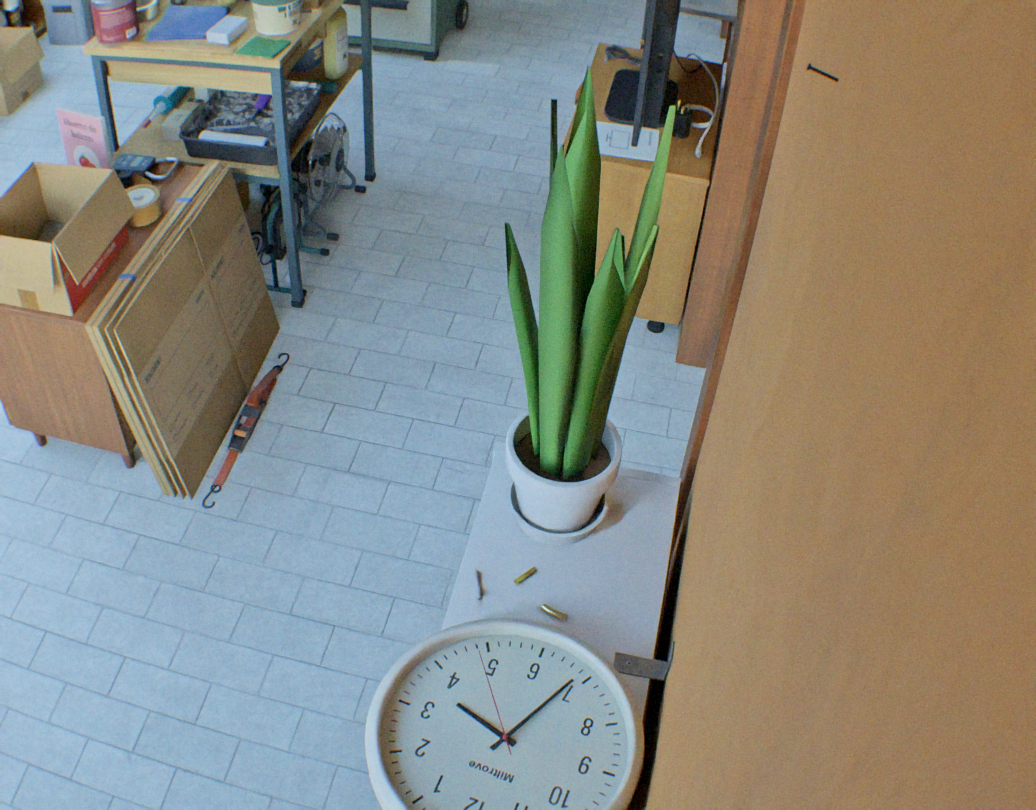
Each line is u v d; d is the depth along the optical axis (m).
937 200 0.333
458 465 2.443
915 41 0.395
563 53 3.879
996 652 0.210
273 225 2.687
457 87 3.646
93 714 1.933
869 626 0.327
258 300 2.584
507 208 3.144
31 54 3.466
